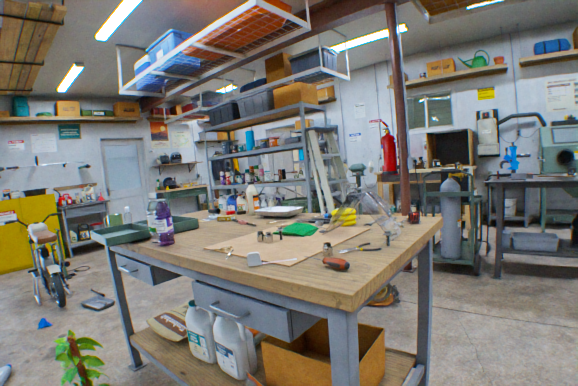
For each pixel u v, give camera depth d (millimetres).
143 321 2305
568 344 1414
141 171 6169
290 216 1534
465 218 4169
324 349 1348
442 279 2582
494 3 1918
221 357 1281
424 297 1186
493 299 2085
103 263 4154
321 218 1337
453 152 4522
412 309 2130
